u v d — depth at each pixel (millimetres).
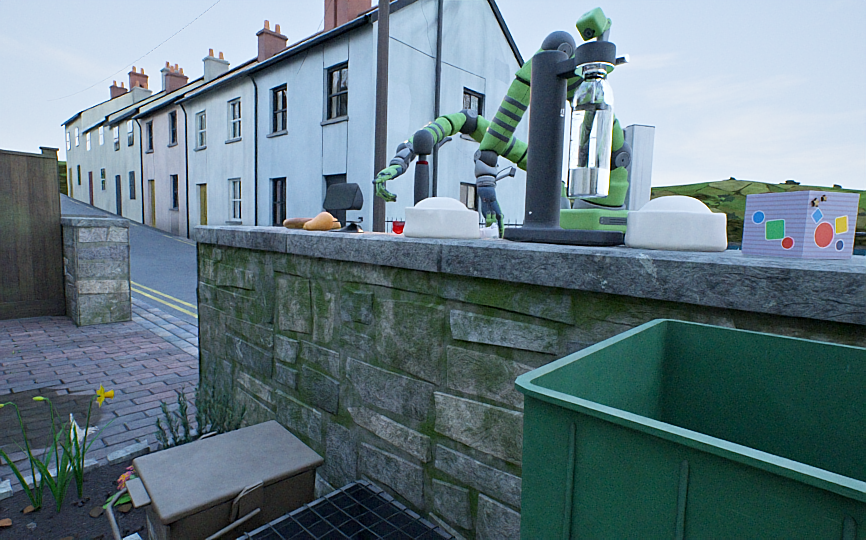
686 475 277
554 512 343
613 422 308
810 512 239
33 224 4126
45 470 1322
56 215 4232
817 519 237
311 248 1345
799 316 582
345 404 1305
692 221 814
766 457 248
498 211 1395
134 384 2626
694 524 277
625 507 306
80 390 2515
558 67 1015
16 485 1627
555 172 1045
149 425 2124
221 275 1837
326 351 1350
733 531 263
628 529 305
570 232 948
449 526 1049
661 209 866
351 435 1293
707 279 650
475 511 994
